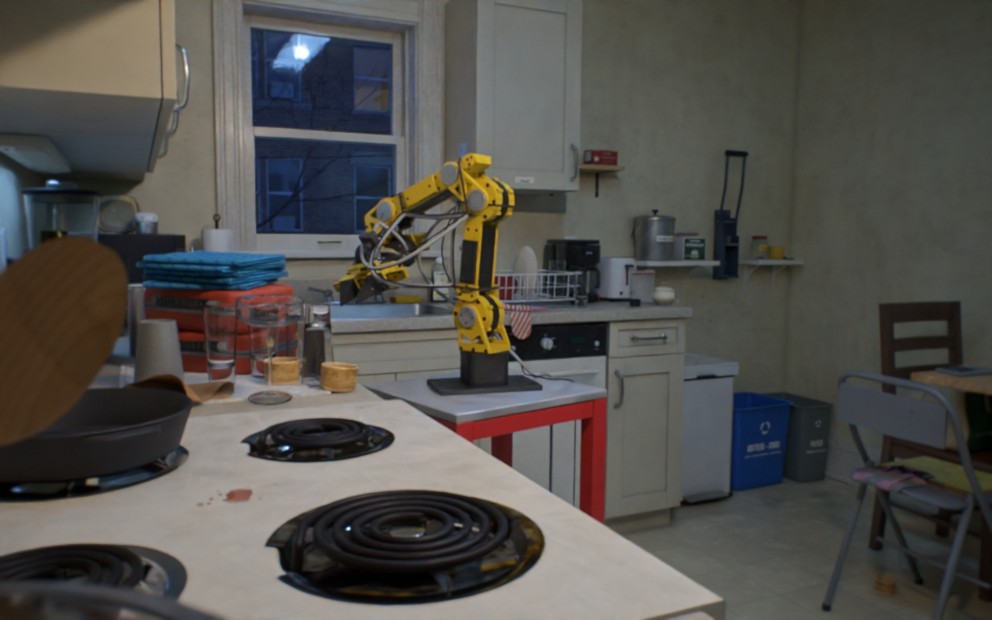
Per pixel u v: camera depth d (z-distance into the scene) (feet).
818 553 9.472
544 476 9.207
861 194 11.910
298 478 2.762
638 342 9.633
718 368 11.167
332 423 3.376
